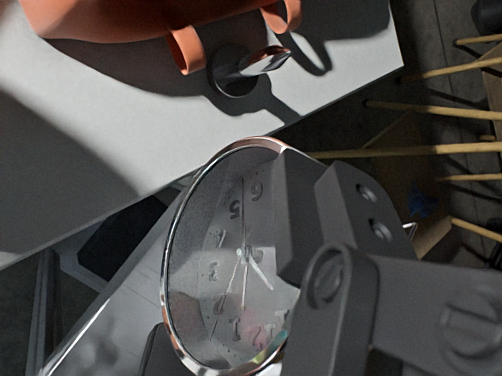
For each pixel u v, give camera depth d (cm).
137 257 56.2
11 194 38.3
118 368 54.7
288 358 5.4
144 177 44.1
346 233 6.5
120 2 38.3
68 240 112.6
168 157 45.2
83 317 55.7
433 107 138.0
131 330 54.9
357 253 5.4
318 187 8.4
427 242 156.8
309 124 166.1
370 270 5.2
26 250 39.4
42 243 40.0
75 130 40.3
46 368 53.0
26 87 37.9
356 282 5.0
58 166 39.9
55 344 62.7
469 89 213.8
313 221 7.4
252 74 41.5
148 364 12.3
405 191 147.5
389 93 186.0
